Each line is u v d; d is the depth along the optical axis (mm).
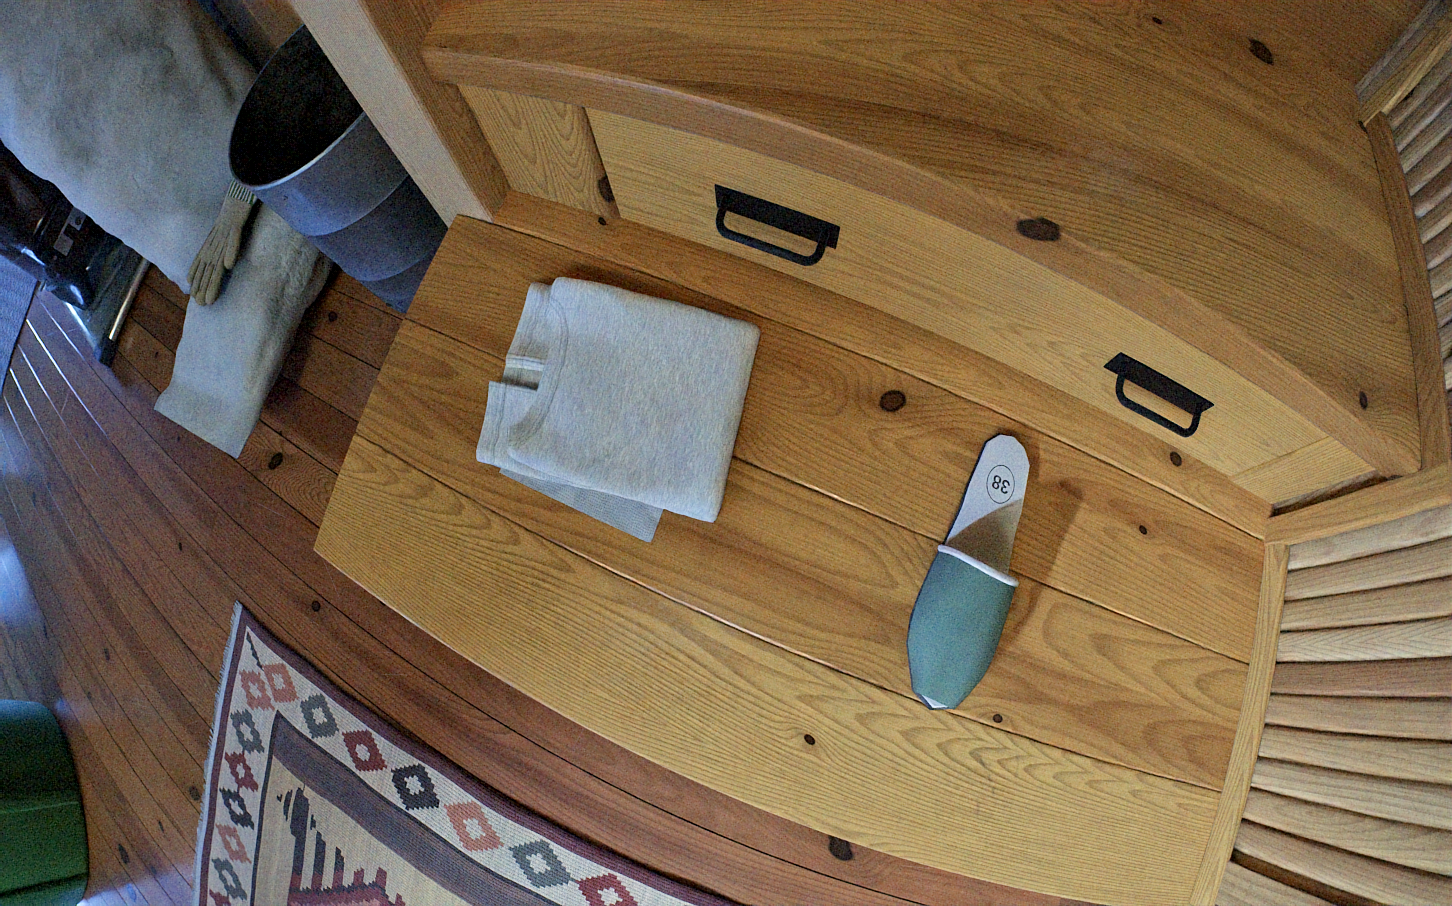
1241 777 425
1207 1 392
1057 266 375
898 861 652
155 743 669
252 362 708
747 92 375
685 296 590
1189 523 521
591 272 600
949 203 373
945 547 495
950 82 377
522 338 574
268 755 675
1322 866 282
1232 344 339
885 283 529
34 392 873
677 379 545
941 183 360
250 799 654
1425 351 303
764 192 480
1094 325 440
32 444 832
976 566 454
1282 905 302
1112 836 448
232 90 742
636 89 387
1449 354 280
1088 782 464
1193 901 411
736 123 386
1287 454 434
